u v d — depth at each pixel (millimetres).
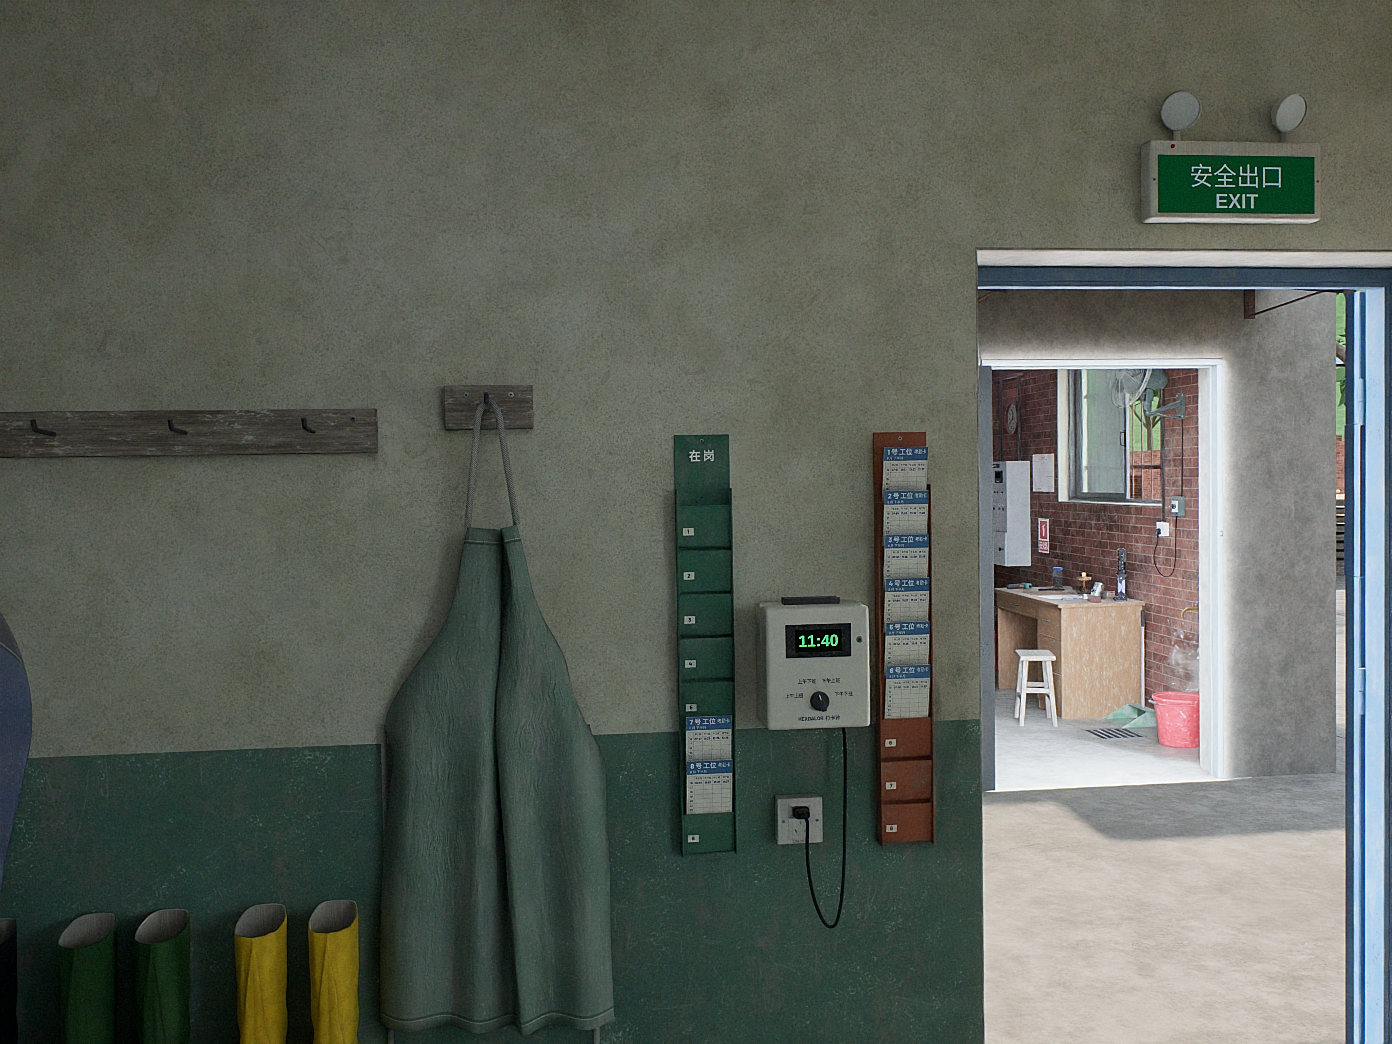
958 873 2339
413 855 2148
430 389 2196
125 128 2123
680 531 2237
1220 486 6296
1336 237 2391
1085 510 8853
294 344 2167
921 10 2281
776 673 2159
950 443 2312
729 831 2262
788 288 2267
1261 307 6298
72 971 2029
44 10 2102
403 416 2192
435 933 2164
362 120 2169
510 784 2142
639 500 2246
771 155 2256
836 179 2272
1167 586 7687
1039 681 8298
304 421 2072
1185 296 6248
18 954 2142
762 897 2295
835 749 2303
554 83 2206
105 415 2114
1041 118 2314
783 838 2258
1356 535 2709
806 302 2272
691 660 2245
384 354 2185
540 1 2199
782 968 2304
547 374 2220
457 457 2206
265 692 2178
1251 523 6327
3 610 2123
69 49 2108
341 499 2184
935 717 2324
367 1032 2217
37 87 2104
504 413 2193
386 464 2191
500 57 2194
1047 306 6164
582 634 2241
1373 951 2679
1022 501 9870
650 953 2274
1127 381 7427
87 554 2136
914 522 2274
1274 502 6338
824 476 2286
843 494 2291
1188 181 2310
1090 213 2331
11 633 2119
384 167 2176
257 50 2145
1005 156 2308
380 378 2186
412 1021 2144
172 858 2168
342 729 2196
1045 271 2495
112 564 2141
